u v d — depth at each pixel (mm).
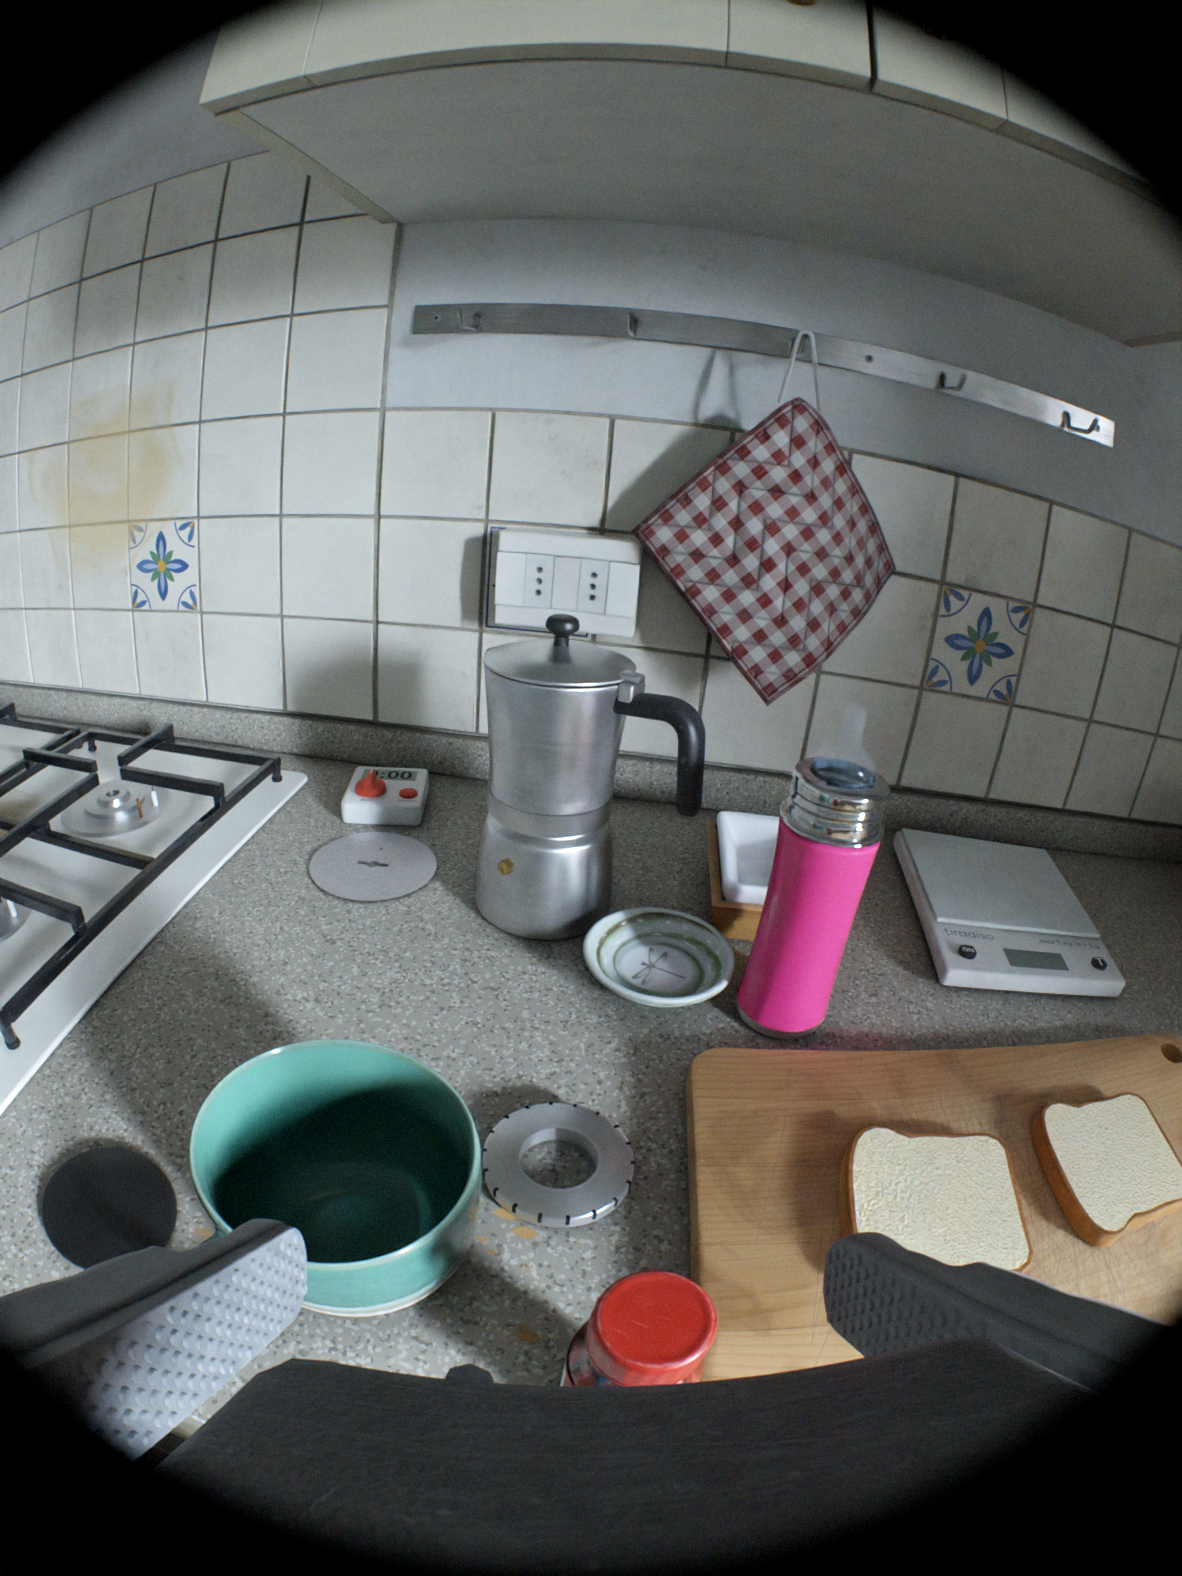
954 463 538
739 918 478
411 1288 203
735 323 518
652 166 367
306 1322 218
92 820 542
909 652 604
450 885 535
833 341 511
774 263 493
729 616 553
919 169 284
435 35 213
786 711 643
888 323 498
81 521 651
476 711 687
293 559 645
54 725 669
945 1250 234
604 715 432
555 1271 260
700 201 424
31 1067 298
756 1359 205
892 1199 264
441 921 493
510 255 518
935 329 492
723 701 648
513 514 605
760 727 652
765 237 484
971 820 649
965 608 580
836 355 515
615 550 572
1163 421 471
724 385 546
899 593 585
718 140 311
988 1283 80
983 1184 265
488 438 581
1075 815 636
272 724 709
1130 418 480
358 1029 389
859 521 532
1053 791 632
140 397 590
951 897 516
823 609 543
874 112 232
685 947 472
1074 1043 364
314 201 497
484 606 642
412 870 544
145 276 533
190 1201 260
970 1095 334
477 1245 269
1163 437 478
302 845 564
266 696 706
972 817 648
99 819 545
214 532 642
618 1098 360
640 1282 168
